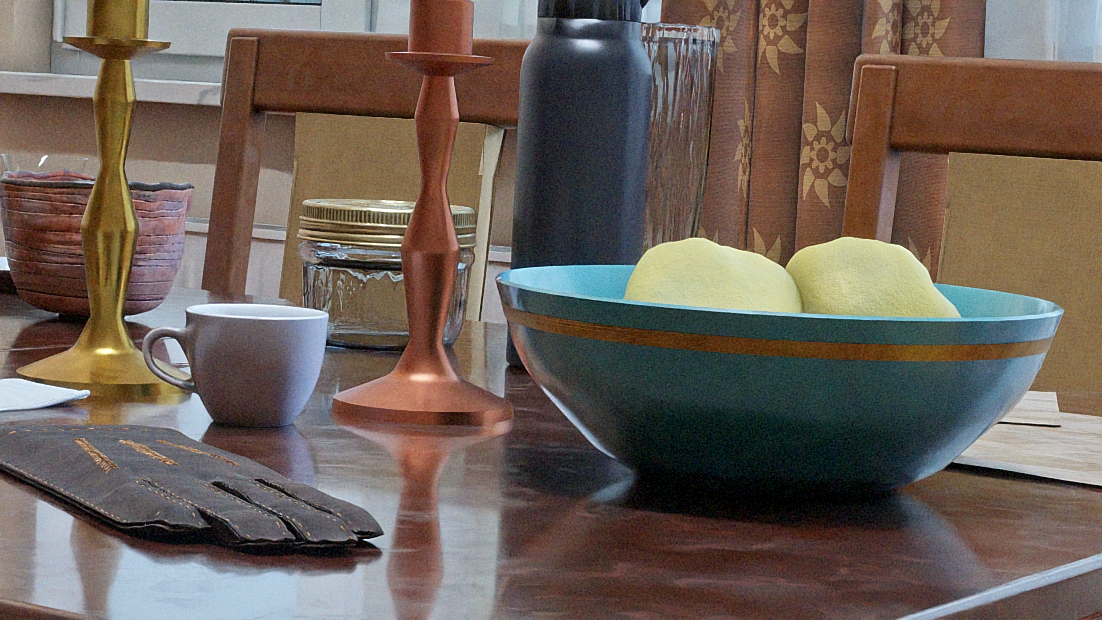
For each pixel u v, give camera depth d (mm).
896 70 2012
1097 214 1900
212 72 3652
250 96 2312
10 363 1393
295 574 849
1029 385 1077
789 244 2665
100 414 1210
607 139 1470
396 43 2235
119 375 1288
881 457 1038
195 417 1217
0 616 784
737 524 993
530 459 1137
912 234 2624
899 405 1014
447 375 1268
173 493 935
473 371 1470
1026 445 1262
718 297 1058
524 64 1489
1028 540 991
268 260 3350
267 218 3511
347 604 805
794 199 2664
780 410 1009
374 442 1165
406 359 1269
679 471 1054
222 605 794
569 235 1472
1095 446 1272
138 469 975
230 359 1178
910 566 922
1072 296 1904
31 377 1291
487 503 1012
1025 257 1930
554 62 1469
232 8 3604
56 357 1309
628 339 1015
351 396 1260
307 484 1036
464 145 2181
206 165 3567
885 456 1038
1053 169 1921
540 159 1477
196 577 835
